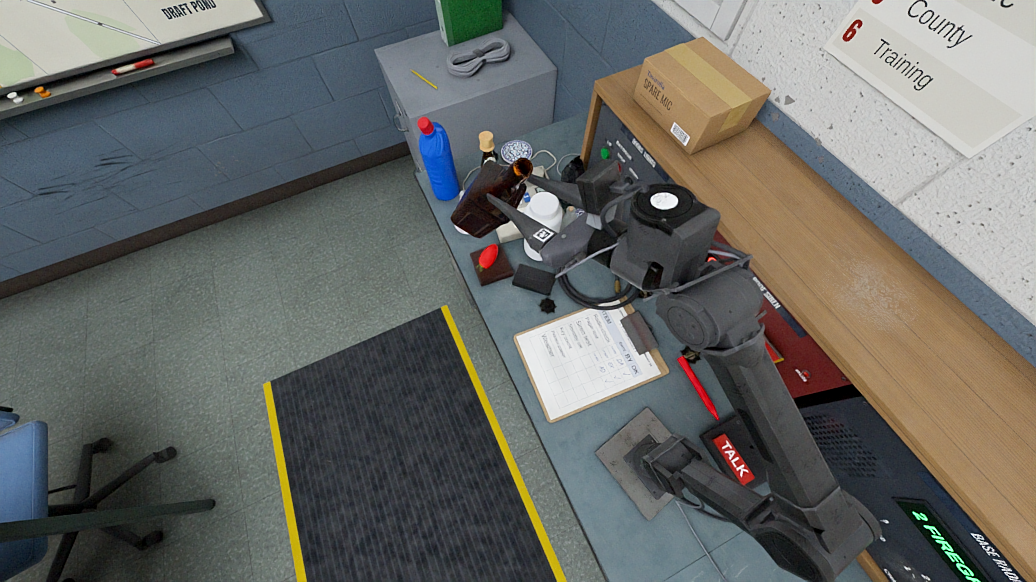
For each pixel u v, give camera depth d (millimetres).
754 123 769
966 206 540
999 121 476
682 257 329
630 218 349
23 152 1425
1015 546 449
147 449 1536
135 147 1573
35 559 1004
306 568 1343
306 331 1745
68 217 1686
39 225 1661
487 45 1451
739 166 720
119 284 1884
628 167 876
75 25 1203
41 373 1691
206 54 1332
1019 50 441
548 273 966
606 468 778
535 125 1621
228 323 1773
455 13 1412
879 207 641
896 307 586
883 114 585
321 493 1447
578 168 954
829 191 688
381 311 1779
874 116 597
